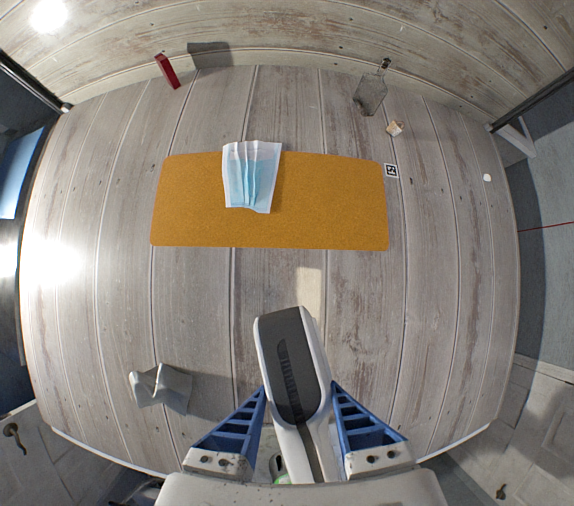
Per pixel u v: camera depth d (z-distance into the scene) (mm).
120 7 147
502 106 355
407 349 371
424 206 404
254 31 299
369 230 383
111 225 341
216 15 241
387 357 366
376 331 369
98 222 338
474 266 406
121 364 315
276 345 137
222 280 354
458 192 421
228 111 386
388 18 233
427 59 314
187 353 335
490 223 427
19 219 313
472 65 274
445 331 383
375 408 354
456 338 384
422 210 403
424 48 284
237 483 56
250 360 345
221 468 60
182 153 369
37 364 273
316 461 97
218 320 347
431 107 448
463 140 448
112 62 276
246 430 94
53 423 252
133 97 372
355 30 284
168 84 383
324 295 367
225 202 364
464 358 382
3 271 287
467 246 409
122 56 272
